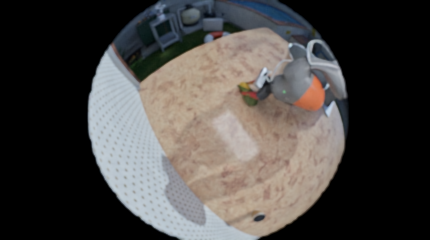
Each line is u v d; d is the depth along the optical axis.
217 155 0.532
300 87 0.255
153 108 0.600
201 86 0.633
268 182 0.484
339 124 0.554
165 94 0.623
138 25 1.159
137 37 1.735
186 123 0.575
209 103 0.604
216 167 0.515
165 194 0.279
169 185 0.350
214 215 0.415
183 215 0.247
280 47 0.755
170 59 1.821
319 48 1.691
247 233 0.353
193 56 0.703
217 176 0.502
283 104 0.603
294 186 0.460
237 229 0.381
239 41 0.752
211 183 0.491
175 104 0.604
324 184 0.401
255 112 0.589
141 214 0.098
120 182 0.132
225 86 0.632
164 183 0.330
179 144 0.546
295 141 0.541
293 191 0.449
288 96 0.317
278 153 0.527
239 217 0.420
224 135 0.558
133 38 1.650
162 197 0.250
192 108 0.597
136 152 0.299
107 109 0.224
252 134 0.558
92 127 0.106
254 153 0.532
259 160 0.521
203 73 0.658
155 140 0.524
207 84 0.636
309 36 2.087
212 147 0.542
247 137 0.554
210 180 0.496
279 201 0.438
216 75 0.653
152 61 1.822
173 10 1.643
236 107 0.597
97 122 0.144
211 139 0.553
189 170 0.509
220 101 0.607
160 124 0.574
